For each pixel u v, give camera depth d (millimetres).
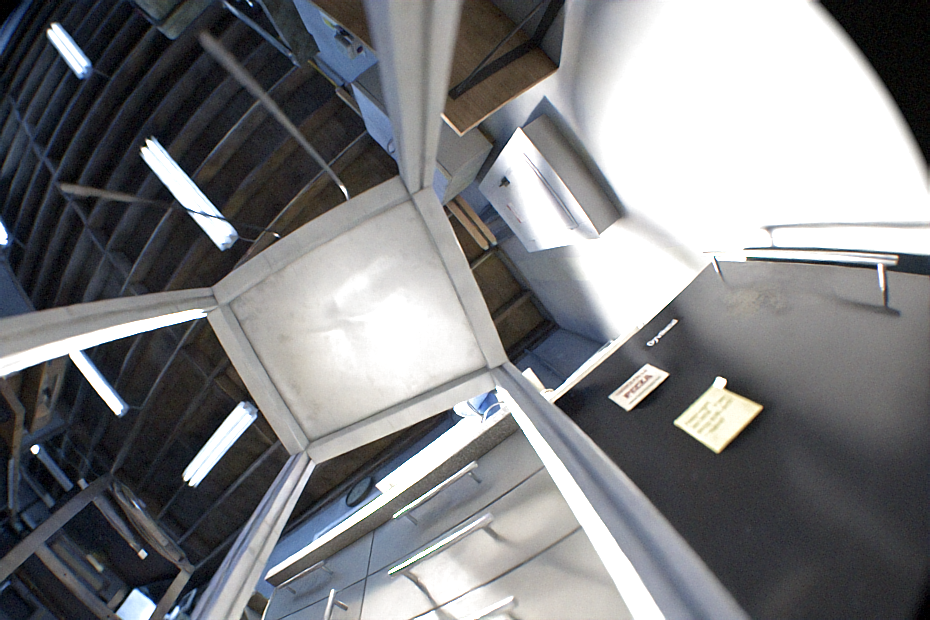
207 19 1362
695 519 228
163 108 1595
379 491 2166
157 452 2799
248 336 564
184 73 1606
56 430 2313
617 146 537
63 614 736
